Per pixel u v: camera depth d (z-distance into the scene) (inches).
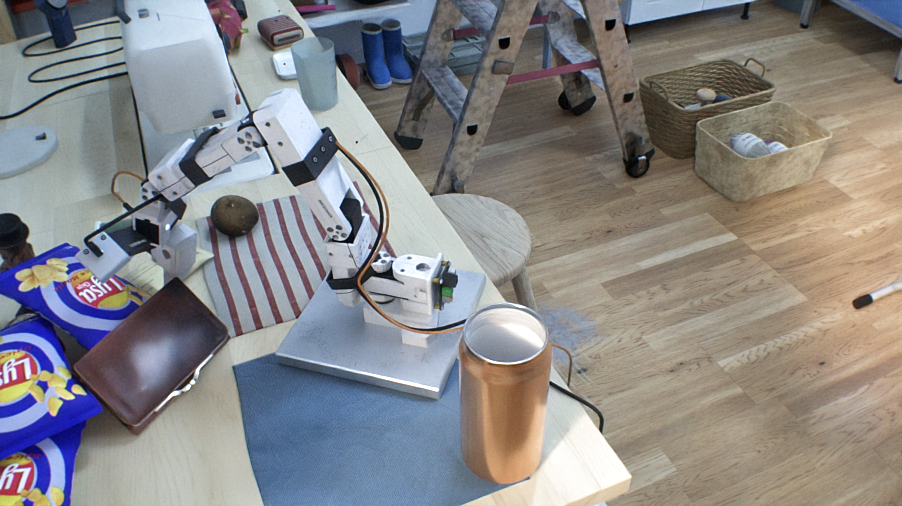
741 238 80.34
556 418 26.81
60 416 24.73
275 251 34.95
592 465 25.22
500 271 50.58
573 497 24.29
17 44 57.23
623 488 25.13
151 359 27.50
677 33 123.95
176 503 24.54
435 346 28.85
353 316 30.34
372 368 28.07
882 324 69.32
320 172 25.53
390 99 108.62
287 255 34.68
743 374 65.30
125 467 25.70
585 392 64.29
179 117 37.38
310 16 97.67
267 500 24.49
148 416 26.79
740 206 84.94
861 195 85.98
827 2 135.19
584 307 72.64
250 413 27.38
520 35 74.45
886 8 110.09
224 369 29.22
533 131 99.93
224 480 25.21
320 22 96.20
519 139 98.41
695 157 89.76
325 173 26.07
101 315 27.98
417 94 92.26
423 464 25.42
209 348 29.18
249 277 33.52
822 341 68.00
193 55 35.78
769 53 117.10
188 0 39.33
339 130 43.91
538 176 91.25
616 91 82.94
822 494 55.41
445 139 99.07
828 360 66.13
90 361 26.10
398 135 95.03
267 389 28.29
